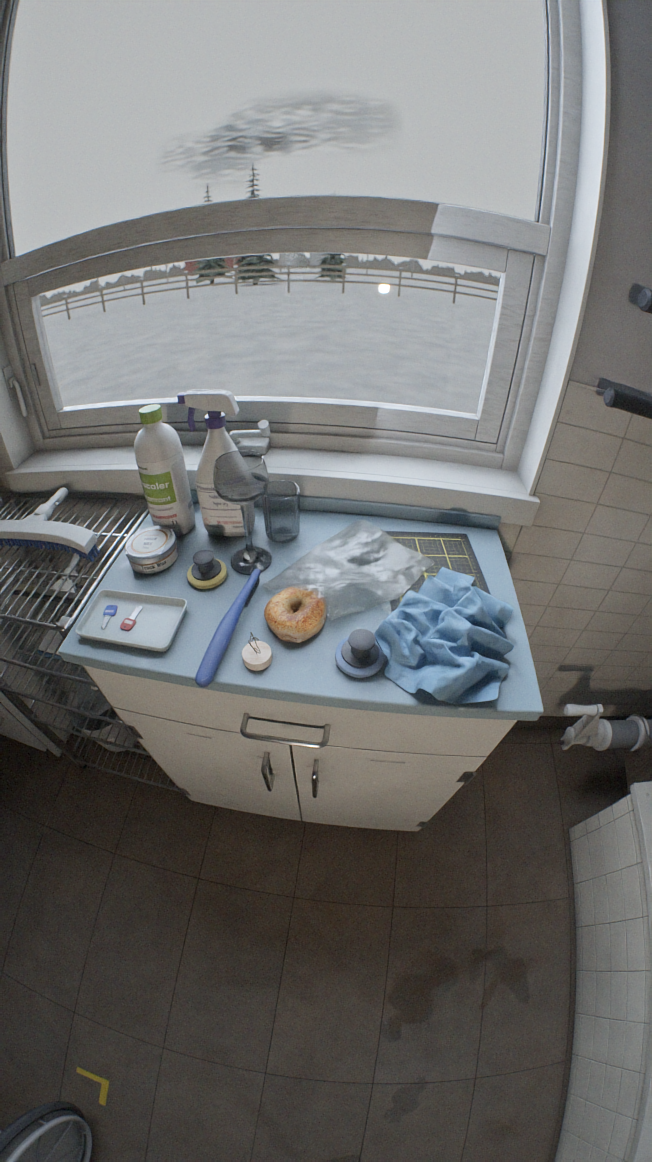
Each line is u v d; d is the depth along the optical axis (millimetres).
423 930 925
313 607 594
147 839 1098
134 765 1282
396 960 860
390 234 546
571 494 742
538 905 943
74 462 844
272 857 1095
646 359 522
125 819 1138
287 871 1065
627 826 823
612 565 848
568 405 618
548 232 478
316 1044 664
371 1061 620
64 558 1060
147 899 954
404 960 859
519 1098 453
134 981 751
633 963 557
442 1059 607
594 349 539
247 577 681
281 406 813
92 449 891
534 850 1082
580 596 929
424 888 1023
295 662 562
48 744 1203
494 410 757
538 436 707
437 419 792
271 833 1152
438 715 529
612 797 1181
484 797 1236
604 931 729
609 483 707
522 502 753
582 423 635
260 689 532
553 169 394
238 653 570
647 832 733
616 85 183
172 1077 530
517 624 618
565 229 464
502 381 711
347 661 543
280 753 721
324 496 807
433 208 491
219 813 1189
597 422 627
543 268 534
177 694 611
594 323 508
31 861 963
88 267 596
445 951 871
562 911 914
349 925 945
